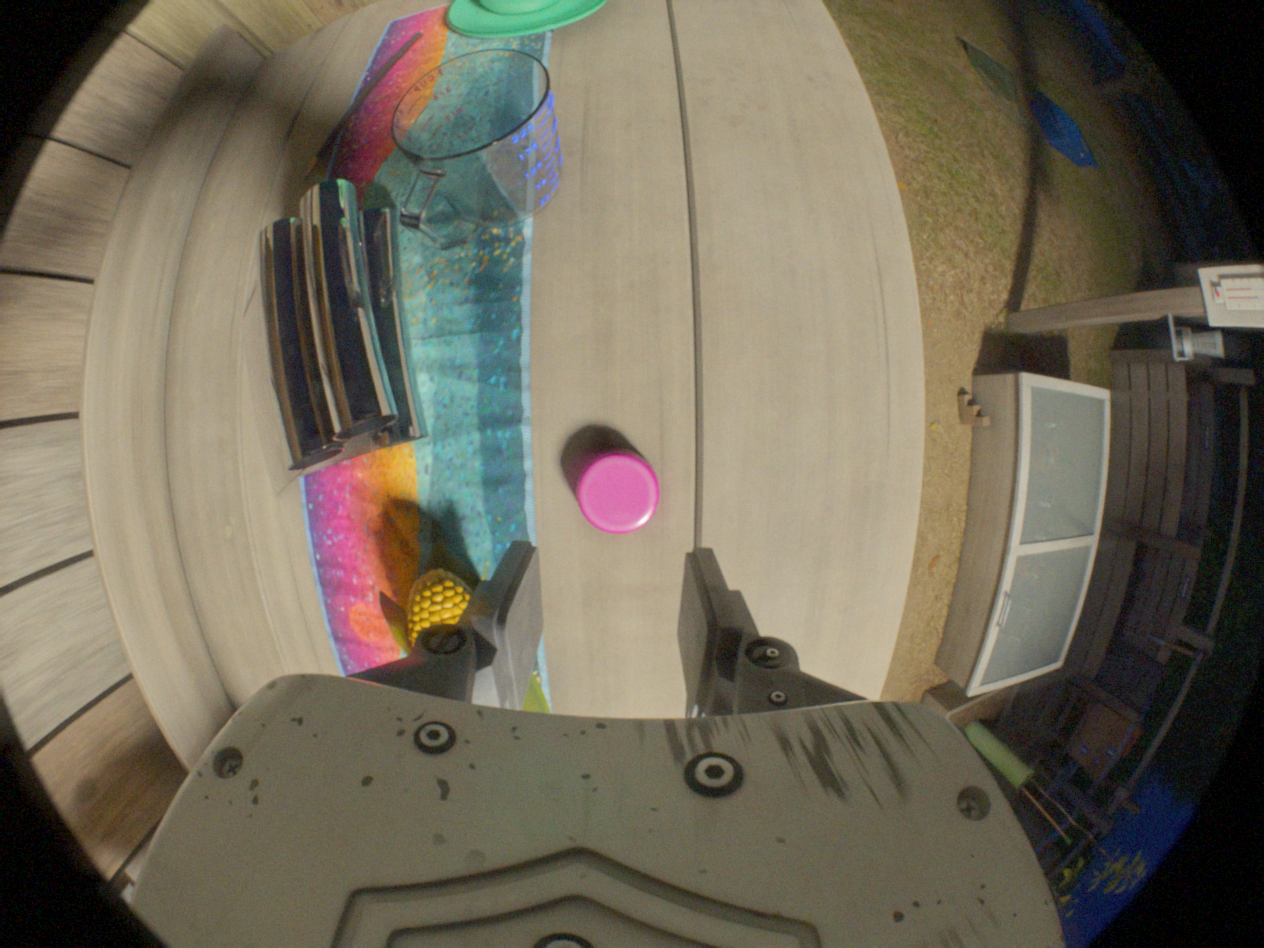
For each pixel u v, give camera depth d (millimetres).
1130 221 991
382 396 153
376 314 169
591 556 218
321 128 176
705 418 212
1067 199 1002
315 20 205
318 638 221
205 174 164
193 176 149
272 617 218
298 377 143
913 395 214
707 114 190
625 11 174
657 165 194
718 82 186
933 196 1020
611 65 182
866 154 194
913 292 207
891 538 225
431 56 172
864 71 934
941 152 998
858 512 221
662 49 181
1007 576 917
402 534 212
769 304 206
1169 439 701
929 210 1034
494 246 196
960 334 1092
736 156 194
